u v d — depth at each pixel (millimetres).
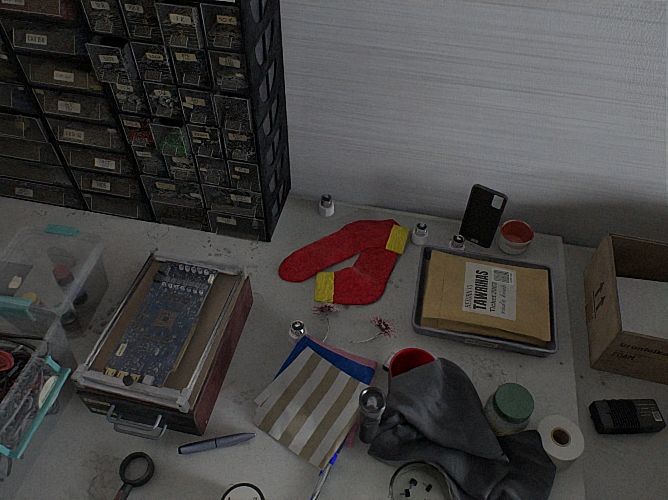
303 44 999
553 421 857
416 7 905
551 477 833
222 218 1136
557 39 896
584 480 876
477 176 1147
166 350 867
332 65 1019
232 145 991
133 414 872
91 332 1017
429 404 859
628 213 1138
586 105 974
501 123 1038
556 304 1079
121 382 824
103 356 888
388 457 870
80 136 1034
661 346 909
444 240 1186
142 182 1109
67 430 894
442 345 1013
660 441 920
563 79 946
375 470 861
